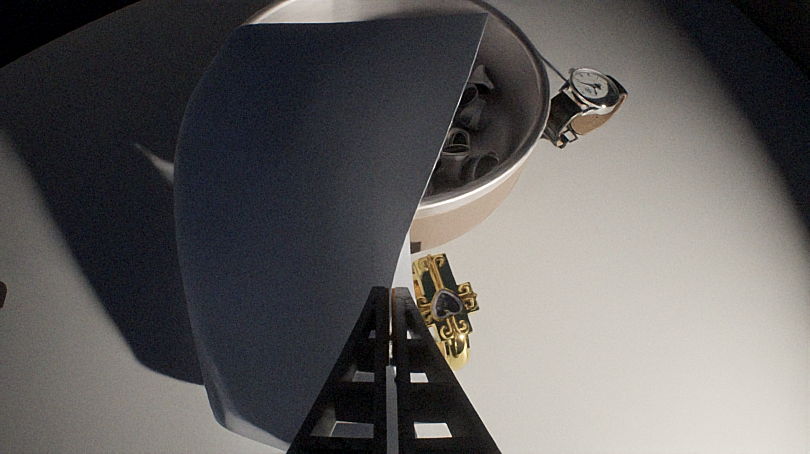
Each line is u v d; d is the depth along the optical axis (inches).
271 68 6.71
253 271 6.40
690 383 8.83
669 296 9.96
